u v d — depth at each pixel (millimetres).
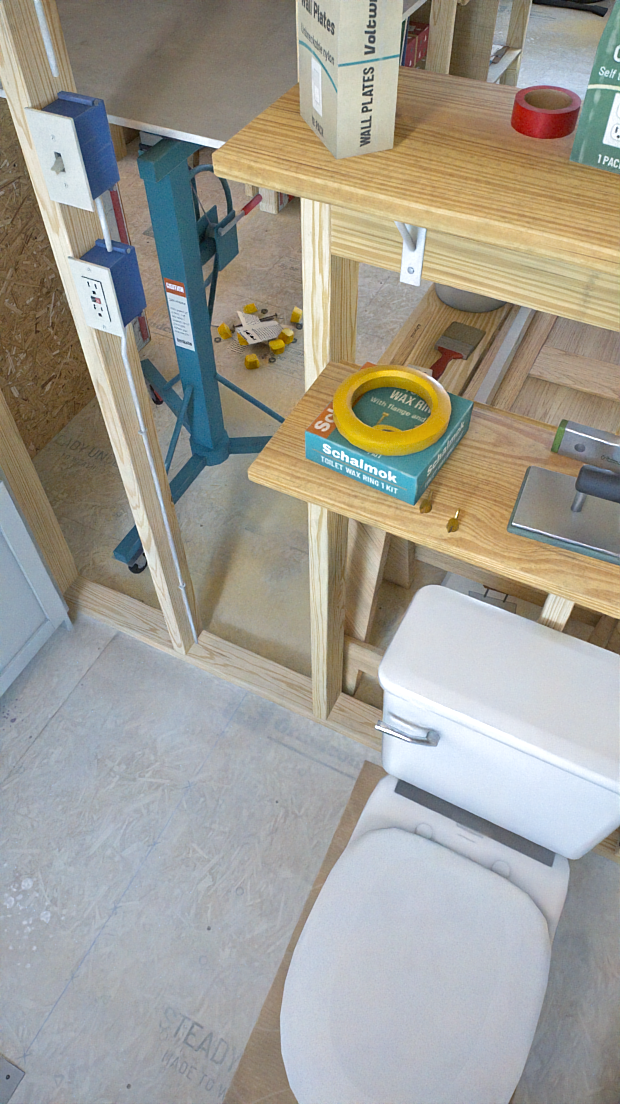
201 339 1993
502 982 1172
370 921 1226
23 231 2113
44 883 1695
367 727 1869
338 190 576
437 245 818
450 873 1269
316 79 584
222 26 1412
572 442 874
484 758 1171
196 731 1909
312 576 1421
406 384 892
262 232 3302
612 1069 1476
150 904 1666
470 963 1188
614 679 1116
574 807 1153
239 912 1654
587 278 768
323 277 917
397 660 1140
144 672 2012
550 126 603
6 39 880
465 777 1260
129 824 1772
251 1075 1474
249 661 1985
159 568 1694
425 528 832
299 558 2233
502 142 608
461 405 884
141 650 2052
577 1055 1490
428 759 1275
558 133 608
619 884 1679
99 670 2017
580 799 1123
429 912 1233
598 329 1636
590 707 1089
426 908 1237
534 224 534
